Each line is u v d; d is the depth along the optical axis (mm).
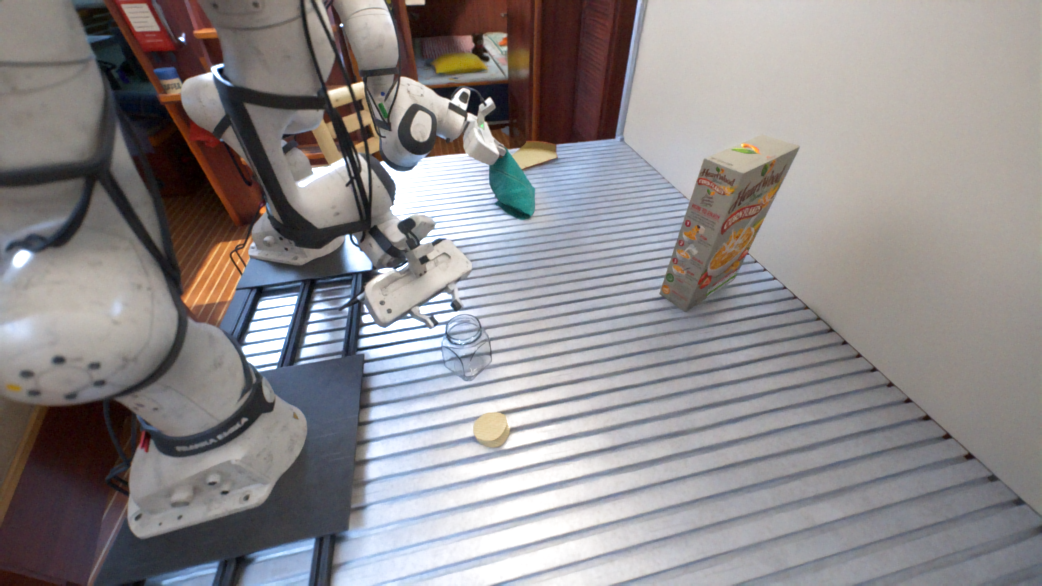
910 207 618
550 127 2522
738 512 532
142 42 1806
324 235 570
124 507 1260
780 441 607
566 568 497
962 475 566
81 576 1099
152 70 1899
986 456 572
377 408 656
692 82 1075
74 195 300
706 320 800
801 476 579
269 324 803
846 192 712
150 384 353
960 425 597
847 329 750
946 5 540
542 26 2136
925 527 525
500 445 602
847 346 746
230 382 457
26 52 240
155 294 338
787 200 836
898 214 636
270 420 527
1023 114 486
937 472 570
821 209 764
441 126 930
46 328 267
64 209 327
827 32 702
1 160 252
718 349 744
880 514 540
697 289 780
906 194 621
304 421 605
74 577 1078
